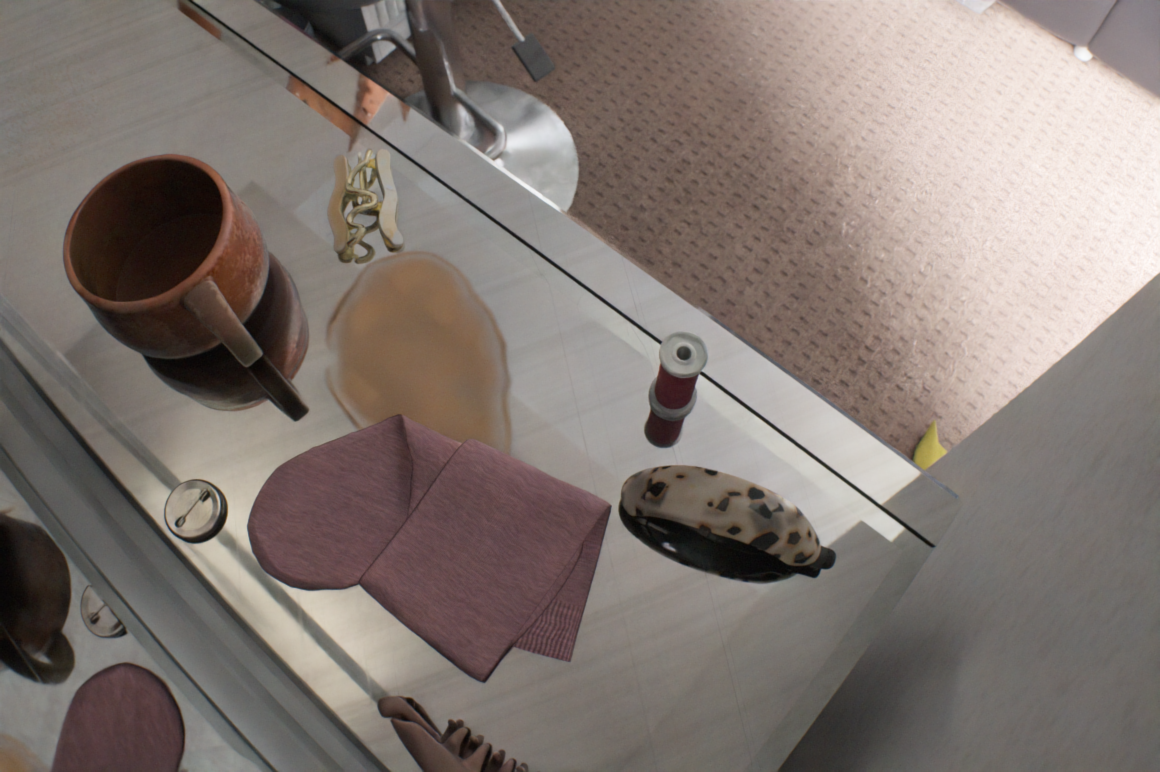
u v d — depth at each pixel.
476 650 0.382
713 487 0.368
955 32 1.567
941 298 1.330
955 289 1.335
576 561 0.400
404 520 0.415
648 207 1.437
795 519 0.366
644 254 1.399
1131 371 0.403
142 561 0.381
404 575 0.399
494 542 0.402
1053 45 1.542
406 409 0.442
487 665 0.378
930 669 0.388
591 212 1.440
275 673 0.371
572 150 1.484
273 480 0.428
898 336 1.307
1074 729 0.222
